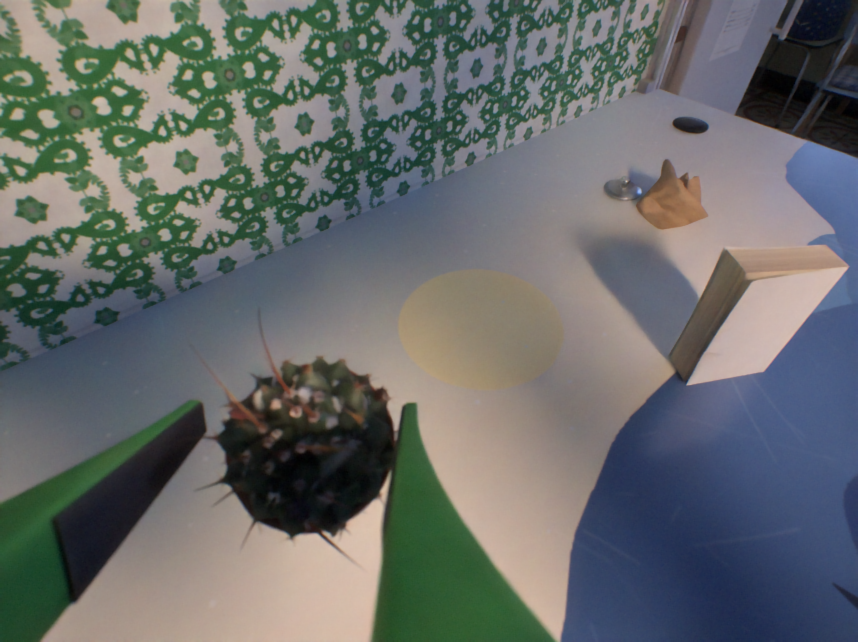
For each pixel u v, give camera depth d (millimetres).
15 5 453
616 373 634
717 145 1055
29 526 95
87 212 583
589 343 668
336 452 143
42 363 630
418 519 99
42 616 98
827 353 663
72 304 631
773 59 3475
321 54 660
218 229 704
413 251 796
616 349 662
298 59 644
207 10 549
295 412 138
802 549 490
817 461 555
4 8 450
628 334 681
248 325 680
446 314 701
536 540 490
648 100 1206
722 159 1015
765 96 3449
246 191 699
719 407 601
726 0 1563
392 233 828
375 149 807
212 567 469
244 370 627
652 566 476
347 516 143
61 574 102
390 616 75
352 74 706
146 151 587
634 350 661
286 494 140
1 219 534
